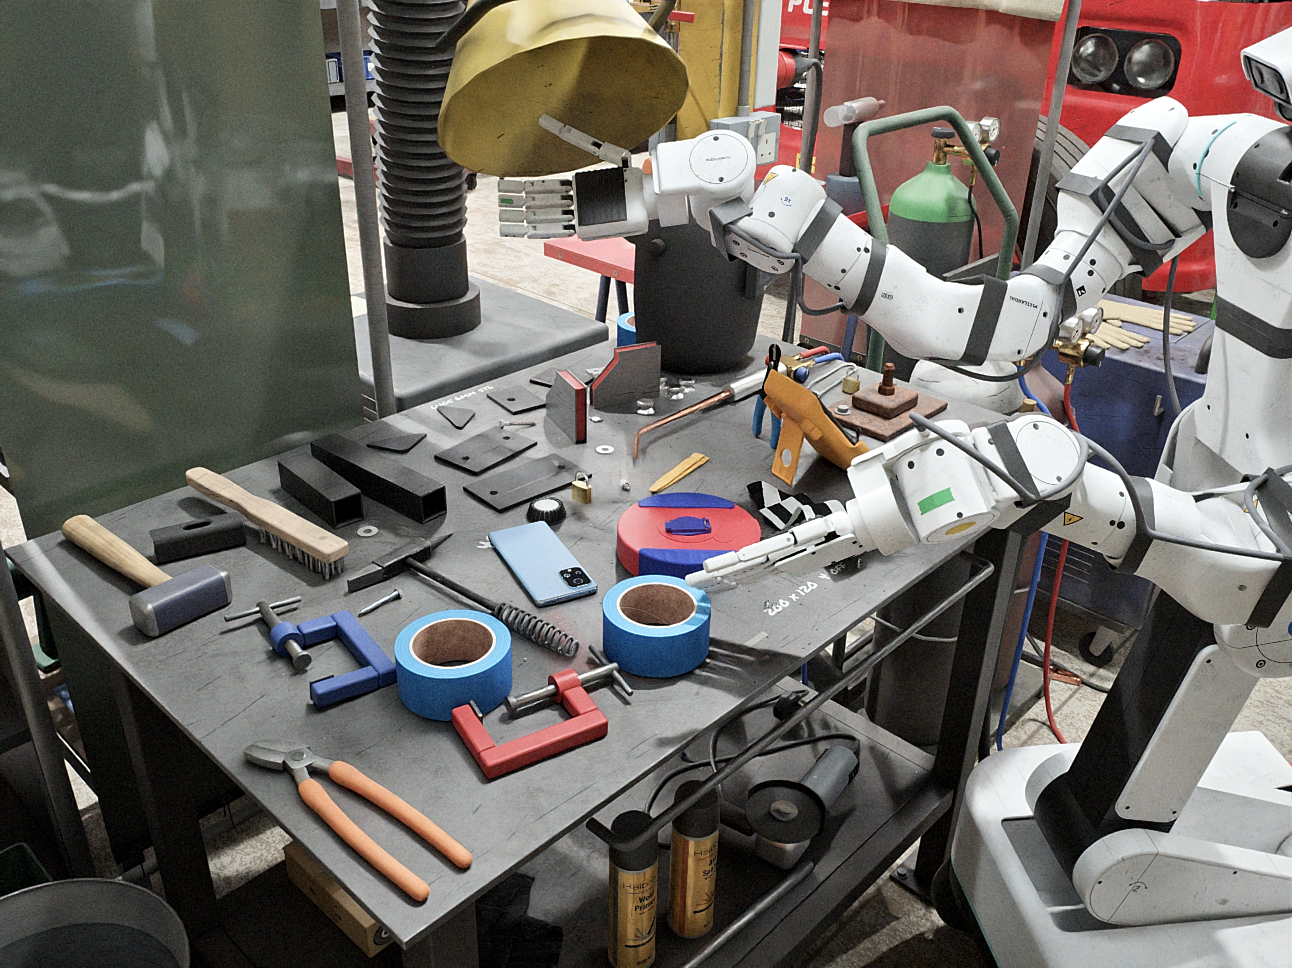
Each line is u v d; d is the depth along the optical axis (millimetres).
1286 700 2484
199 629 1177
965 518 1016
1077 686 2510
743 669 1139
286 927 1598
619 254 2575
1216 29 3307
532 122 1417
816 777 1804
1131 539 1068
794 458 1473
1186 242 1314
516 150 1412
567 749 1028
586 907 1641
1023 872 1537
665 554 1257
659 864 1716
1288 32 1081
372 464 1427
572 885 1676
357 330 2065
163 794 1453
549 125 1358
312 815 949
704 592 1166
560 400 1600
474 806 963
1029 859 1677
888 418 1650
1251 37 3317
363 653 1117
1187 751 1386
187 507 1400
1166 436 2242
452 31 1217
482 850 919
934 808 1836
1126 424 2291
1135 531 1064
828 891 1678
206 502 1412
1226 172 1174
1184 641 1340
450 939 981
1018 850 1665
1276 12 3312
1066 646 2642
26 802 1931
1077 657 2605
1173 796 1421
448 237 1992
